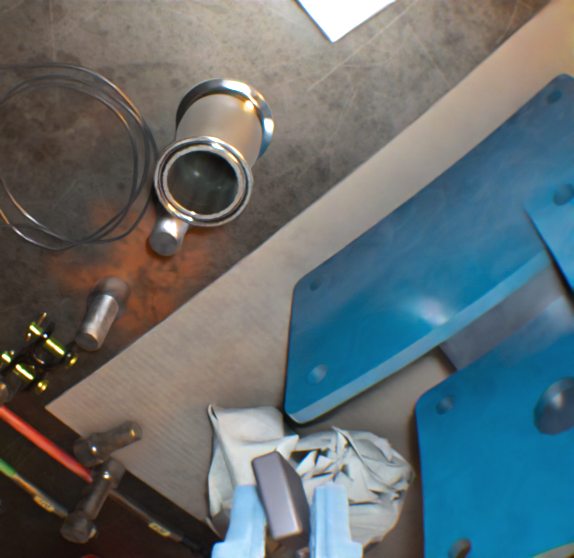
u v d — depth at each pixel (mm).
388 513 420
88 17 371
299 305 396
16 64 385
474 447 245
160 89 385
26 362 514
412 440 475
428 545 222
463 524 214
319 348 336
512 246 246
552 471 190
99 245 460
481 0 292
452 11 303
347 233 397
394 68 335
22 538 729
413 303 290
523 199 260
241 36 353
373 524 420
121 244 454
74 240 450
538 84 302
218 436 458
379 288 329
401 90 341
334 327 339
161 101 389
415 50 325
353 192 382
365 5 306
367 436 464
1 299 514
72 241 449
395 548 562
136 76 385
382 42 329
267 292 438
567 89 274
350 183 379
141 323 487
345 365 303
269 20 343
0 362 555
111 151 417
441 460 259
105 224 442
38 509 676
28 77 404
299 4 333
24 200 456
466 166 333
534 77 300
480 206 293
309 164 384
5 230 475
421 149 353
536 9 280
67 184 440
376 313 313
